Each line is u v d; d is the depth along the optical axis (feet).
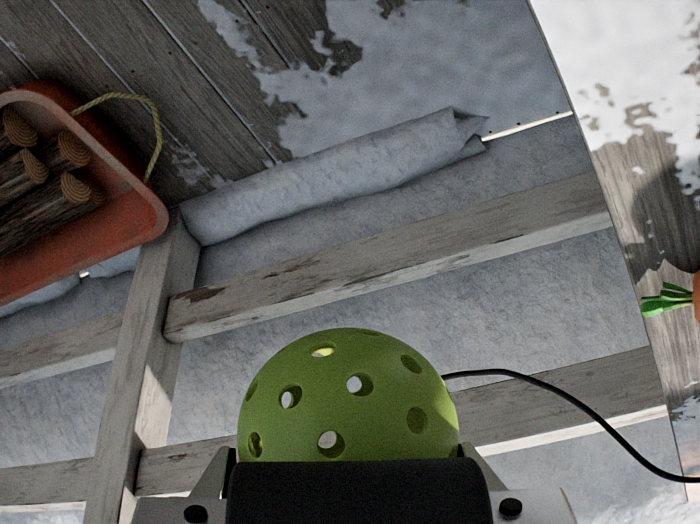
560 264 4.029
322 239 4.745
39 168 4.410
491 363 4.118
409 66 4.061
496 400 3.190
